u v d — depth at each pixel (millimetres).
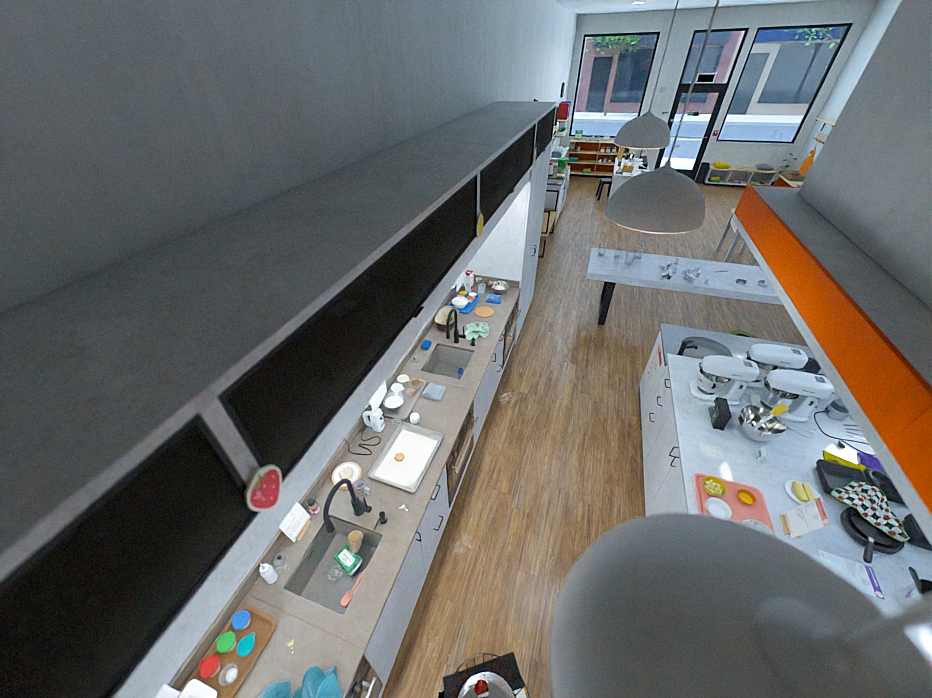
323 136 1747
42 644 511
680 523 467
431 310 1704
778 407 2418
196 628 774
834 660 299
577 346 4728
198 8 1146
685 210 1479
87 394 655
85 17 916
